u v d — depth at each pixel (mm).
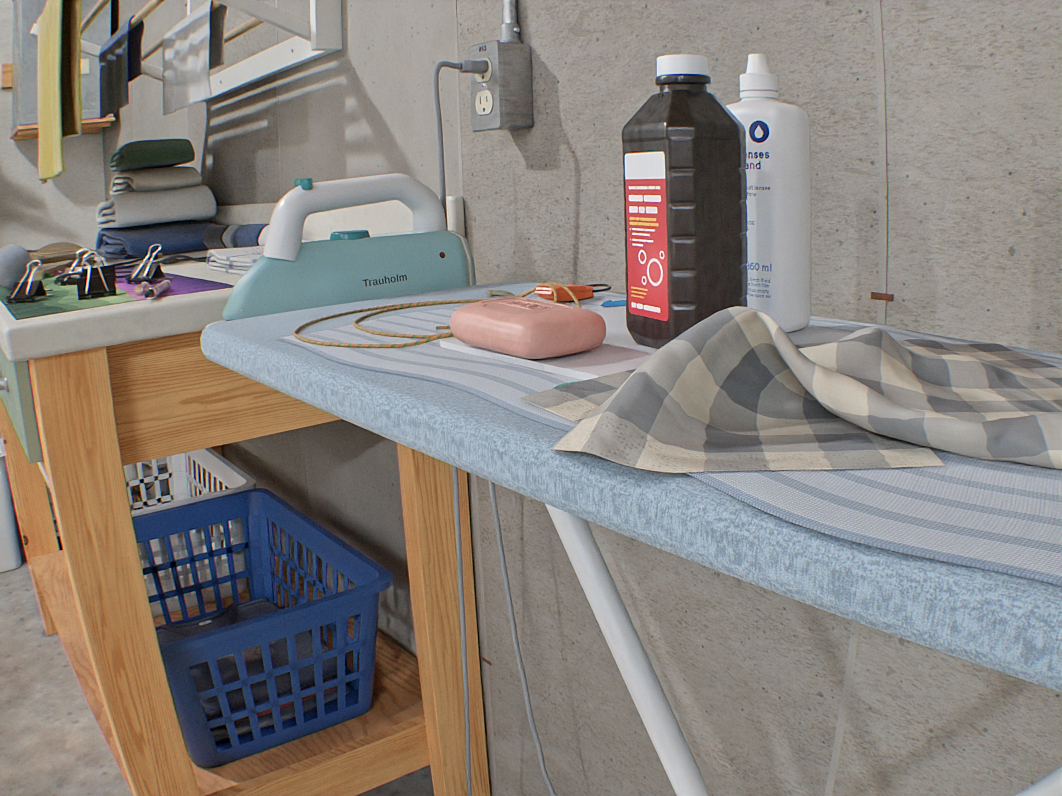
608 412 349
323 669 1308
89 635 905
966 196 620
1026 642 210
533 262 1050
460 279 928
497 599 1240
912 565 242
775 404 395
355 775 1225
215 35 1323
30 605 2019
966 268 632
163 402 973
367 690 1277
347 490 1574
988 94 586
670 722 564
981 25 576
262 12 1259
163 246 1676
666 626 973
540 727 1214
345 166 1383
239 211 1734
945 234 641
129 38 1526
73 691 1641
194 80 1332
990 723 658
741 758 908
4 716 1509
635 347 541
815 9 690
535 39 978
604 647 1067
